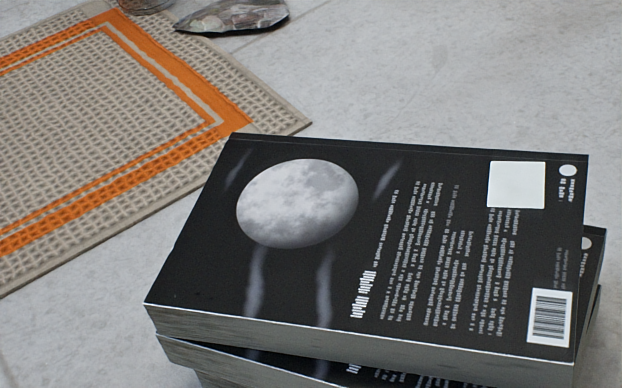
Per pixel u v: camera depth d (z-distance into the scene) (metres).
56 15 0.816
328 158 0.447
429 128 0.617
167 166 0.628
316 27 0.740
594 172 0.559
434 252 0.389
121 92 0.708
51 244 0.586
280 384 0.400
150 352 0.509
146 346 0.512
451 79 0.655
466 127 0.612
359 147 0.449
